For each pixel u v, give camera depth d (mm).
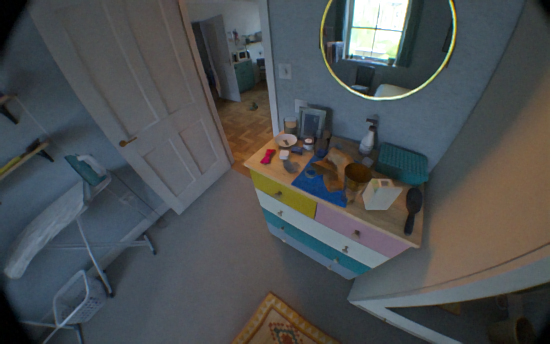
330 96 750
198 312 969
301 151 763
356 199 567
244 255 1303
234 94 3837
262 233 1447
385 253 565
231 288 1108
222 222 1547
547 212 114
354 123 766
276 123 1072
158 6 771
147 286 1076
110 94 776
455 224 345
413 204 504
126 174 1182
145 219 1455
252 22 3950
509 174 212
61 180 743
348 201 542
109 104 793
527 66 179
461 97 420
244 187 1866
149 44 852
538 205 133
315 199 592
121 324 823
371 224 493
